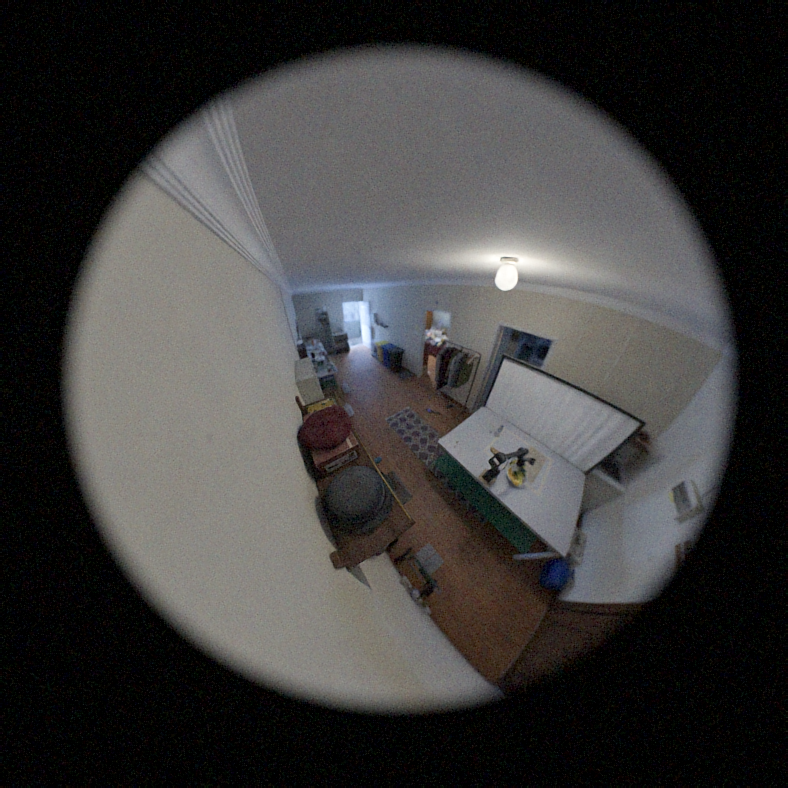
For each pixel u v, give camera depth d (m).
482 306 2.337
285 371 0.781
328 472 0.536
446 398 3.804
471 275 1.830
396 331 4.850
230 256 0.263
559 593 0.551
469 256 0.914
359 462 0.595
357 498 0.380
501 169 0.160
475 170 0.180
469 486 1.766
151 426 0.056
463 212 0.366
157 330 0.074
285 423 0.476
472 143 0.117
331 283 3.140
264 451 0.258
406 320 4.232
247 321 0.365
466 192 0.262
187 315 0.122
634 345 0.817
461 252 0.844
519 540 1.099
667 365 0.546
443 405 3.576
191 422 0.105
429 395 3.919
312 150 0.125
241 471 0.161
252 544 0.104
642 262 0.201
